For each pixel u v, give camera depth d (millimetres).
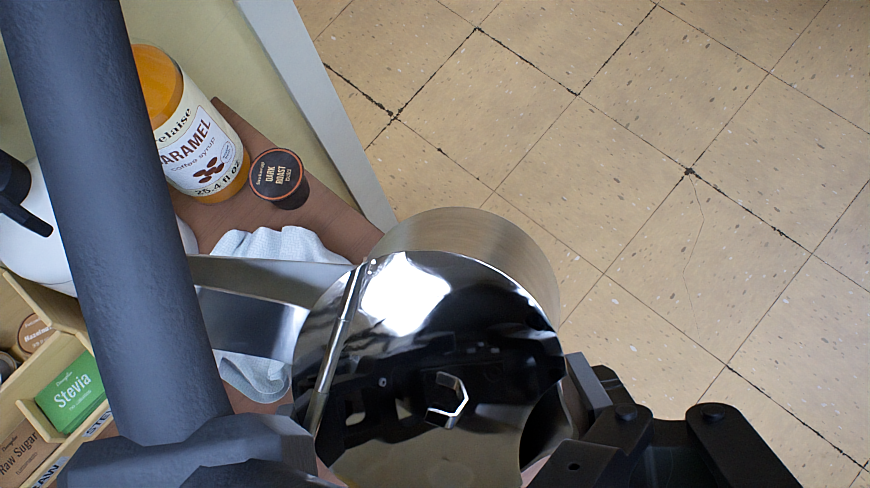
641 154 1577
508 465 197
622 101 1618
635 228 1531
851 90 1561
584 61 1657
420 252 189
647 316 1475
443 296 190
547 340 189
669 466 161
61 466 602
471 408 195
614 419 165
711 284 1478
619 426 162
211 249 653
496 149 1621
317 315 196
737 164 1544
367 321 194
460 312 190
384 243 263
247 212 659
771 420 1391
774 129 1557
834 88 1567
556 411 197
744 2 1652
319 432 202
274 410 604
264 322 197
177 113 521
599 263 1519
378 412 198
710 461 146
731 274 1479
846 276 1451
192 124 544
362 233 640
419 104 1677
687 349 1447
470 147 1630
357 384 197
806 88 1574
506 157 1613
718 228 1510
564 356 190
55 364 589
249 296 193
